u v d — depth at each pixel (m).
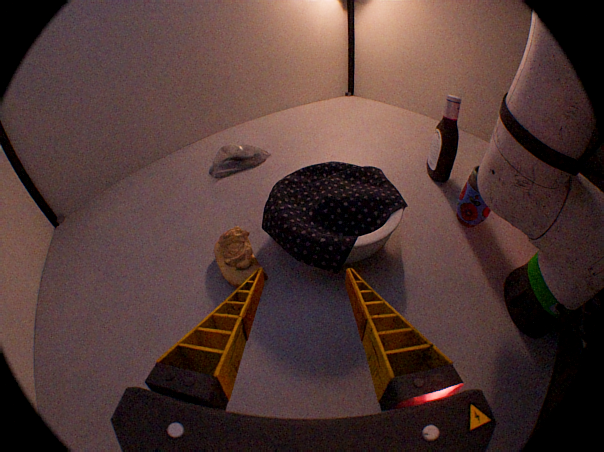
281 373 0.241
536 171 0.129
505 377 0.167
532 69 0.080
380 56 0.948
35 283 0.310
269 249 0.394
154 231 0.453
